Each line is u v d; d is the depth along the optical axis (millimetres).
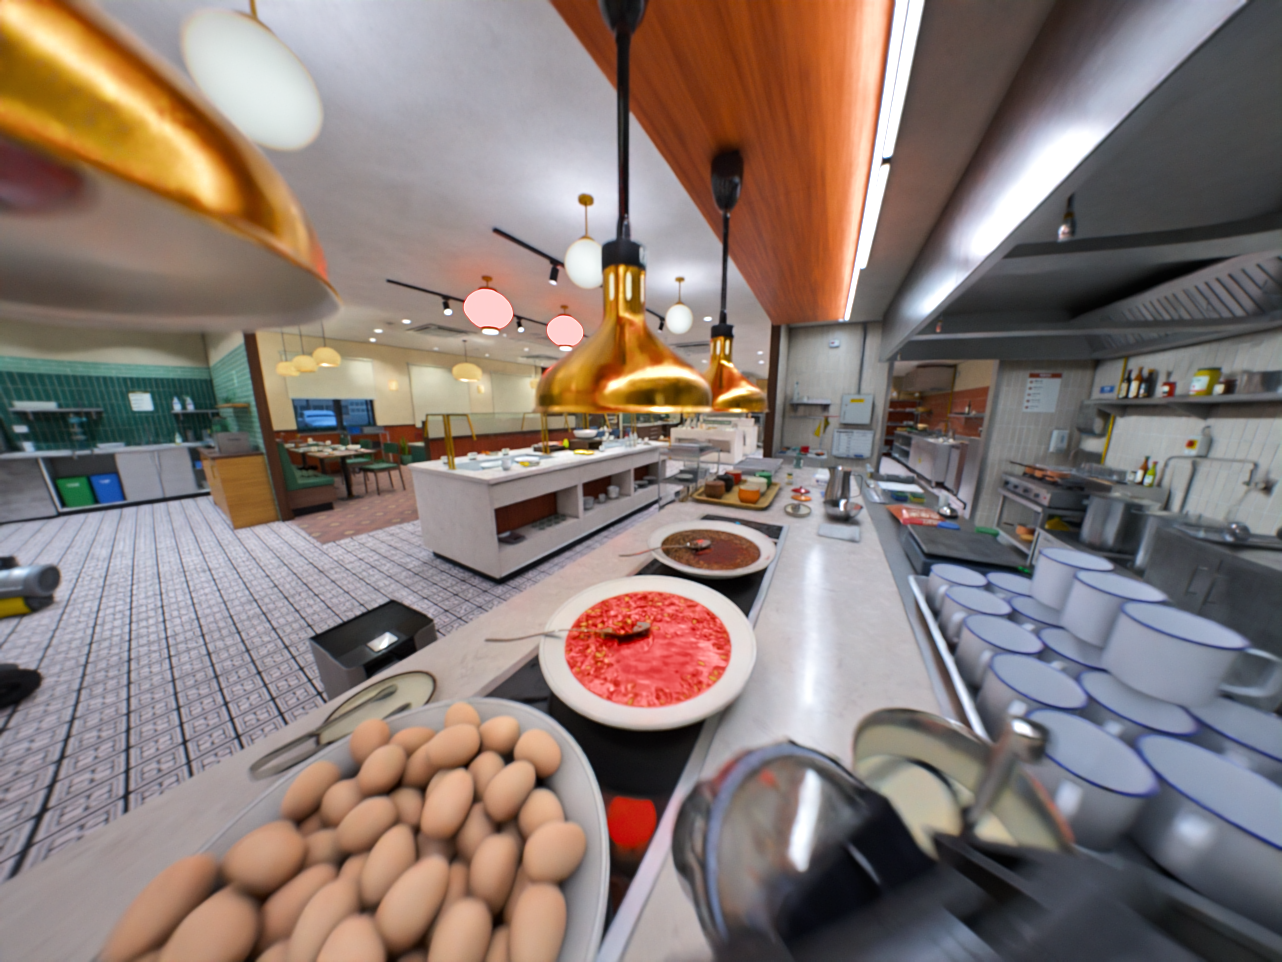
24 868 767
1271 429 1521
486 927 213
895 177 1404
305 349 6130
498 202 1662
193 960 170
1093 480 2417
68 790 928
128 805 903
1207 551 1213
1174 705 347
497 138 1234
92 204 162
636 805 375
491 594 2395
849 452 4205
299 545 3125
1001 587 661
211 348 4611
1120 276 2050
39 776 962
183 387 4748
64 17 67
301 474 4462
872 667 589
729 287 2906
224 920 186
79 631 1664
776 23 521
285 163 1259
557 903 227
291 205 130
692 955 248
